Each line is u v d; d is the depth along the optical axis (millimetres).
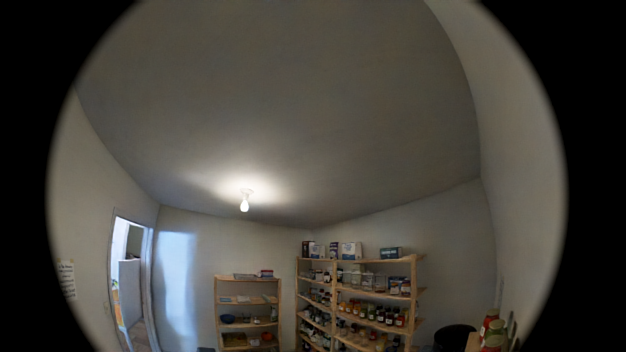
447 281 812
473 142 452
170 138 509
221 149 639
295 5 150
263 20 180
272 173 872
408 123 465
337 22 189
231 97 388
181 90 313
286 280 2246
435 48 176
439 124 429
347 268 1869
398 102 388
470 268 670
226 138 571
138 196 968
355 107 437
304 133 567
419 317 889
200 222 1847
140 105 290
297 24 199
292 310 2105
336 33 218
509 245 252
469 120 351
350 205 1441
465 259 734
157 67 199
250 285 1937
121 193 668
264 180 957
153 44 123
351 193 1151
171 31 121
